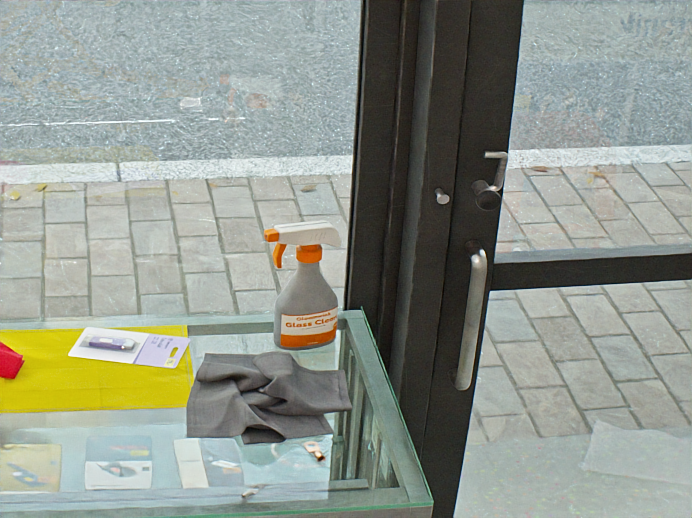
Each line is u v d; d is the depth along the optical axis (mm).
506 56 2029
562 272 2226
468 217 2160
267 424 1802
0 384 1943
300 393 1894
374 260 2302
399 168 2197
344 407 1878
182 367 1987
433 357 2275
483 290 2162
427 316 2232
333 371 1974
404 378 2291
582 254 2230
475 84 2048
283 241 1937
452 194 2123
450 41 1997
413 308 2222
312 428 1846
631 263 2228
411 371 2285
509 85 2053
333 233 1956
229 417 1853
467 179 2126
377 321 2365
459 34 1993
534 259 2217
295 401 1860
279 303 1999
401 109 2146
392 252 2273
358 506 1693
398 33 2105
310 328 2007
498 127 2086
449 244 2182
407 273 2227
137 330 2079
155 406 1897
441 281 2200
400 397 2312
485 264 2141
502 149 2105
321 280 1988
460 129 2084
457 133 2071
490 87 2052
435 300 2217
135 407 1895
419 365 2280
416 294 2209
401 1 2081
